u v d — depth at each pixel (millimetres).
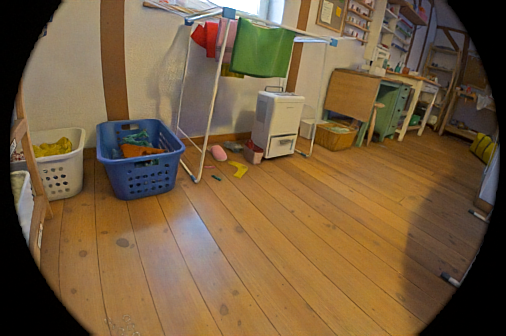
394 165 1896
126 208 955
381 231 1034
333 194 1310
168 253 773
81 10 970
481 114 3289
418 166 1960
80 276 612
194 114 1624
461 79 3498
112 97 1256
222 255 803
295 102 1532
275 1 1730
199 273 718
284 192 1262
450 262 850
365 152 2116
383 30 2496
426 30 3409
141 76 1308
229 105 1767
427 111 3090
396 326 587
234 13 895
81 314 497
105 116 1276
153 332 515
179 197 1090
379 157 2038
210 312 600
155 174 1014
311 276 761
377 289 725
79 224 812
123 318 528
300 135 2343
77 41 1028
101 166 1245
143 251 761
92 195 993
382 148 2322
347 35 2181
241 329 565
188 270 721
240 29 999
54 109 1088
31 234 561
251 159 1546
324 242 930
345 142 2064
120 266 684
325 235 972
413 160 2100
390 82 2112
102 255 707
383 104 2236
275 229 970
